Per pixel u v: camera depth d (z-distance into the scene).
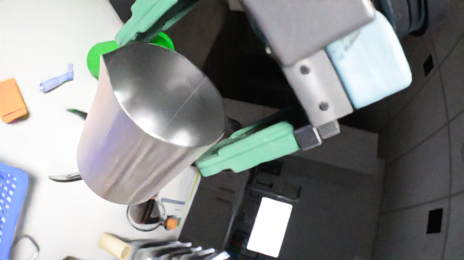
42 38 0.203
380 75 0.078
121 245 0.362
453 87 1.320
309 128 0.108
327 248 2.241
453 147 1.232
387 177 2.336
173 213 0.622
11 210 0.161
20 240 0.211
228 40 3.318
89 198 0.333
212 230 1.993
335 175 2.302
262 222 1.988
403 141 2.135
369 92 0.083
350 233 2.256
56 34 0.219
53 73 0.231
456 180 1.113
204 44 2.599
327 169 2.217
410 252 1.401
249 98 5.701
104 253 0.388
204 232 1.996
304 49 0.068
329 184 2.540
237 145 0.131
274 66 6.519
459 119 1.203
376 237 2.125
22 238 0.214
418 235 1.384
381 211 2.231
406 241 1.526
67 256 0.290
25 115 0.207
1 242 0.149
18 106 0.181
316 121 0.097
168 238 0.681
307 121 0.113
